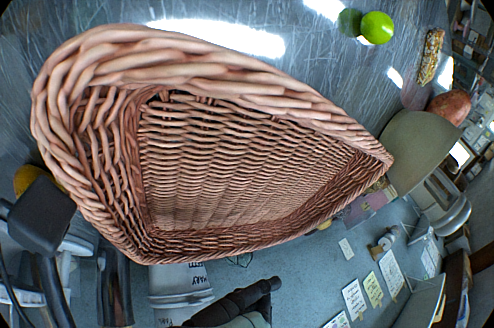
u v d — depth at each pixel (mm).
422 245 673
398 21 58
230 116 92
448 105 125
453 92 107
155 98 77
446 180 171
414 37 68
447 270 403
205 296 270
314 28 68
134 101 59
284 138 127
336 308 411
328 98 116
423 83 111
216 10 52
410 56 88
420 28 58
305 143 140
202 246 214
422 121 119
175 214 167
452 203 147
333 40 75
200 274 309
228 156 117
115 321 132
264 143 117
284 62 84
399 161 152
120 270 218
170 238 199
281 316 389
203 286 288
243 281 474
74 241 154
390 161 133
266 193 186
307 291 469
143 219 137
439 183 243
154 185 122
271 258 558
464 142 1483
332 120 56
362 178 198
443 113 140
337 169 209
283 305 422
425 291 313
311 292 466
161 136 85
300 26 66
